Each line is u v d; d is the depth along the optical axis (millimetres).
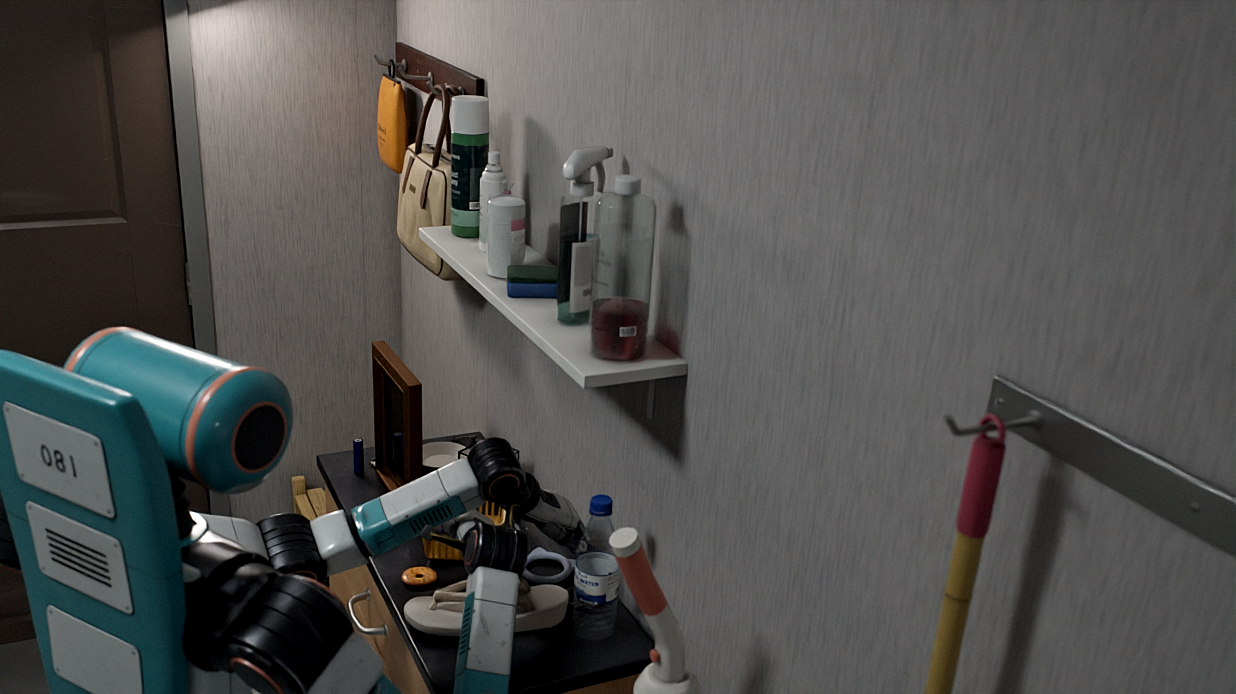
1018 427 960
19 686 2723
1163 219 815
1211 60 767
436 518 1611
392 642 1781
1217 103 767
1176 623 847
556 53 1750
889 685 1176
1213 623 818
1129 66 826
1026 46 910
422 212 2114
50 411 1066
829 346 1200
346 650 1148
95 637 1173
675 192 1462
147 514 1051
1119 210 849
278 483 2812
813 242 1203
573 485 1901
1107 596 903
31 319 2426
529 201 1926
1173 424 829
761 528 1369
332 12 2452
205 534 1221
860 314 1146
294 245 2606
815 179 1187
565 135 1756
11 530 1196
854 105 1114
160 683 1142
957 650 995
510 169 1989
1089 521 910
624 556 1290
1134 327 849
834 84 1139
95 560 1123
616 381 1448
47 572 1180
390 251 2710
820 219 1187
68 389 1037
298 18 2427
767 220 1277
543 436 2001
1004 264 960
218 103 2422
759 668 1414
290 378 2723
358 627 1808
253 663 1093
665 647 1372
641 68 1505
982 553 1027
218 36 2373
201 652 1138
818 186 1183
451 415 2500
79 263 2425
